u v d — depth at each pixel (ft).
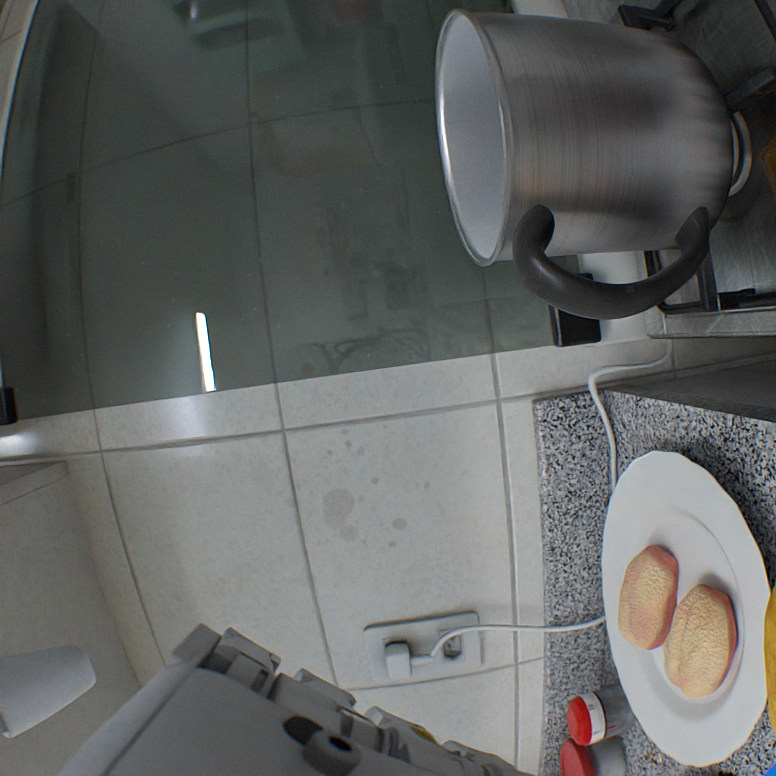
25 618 1.027
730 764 0.653
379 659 1.540
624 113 0.573
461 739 1.602
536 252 0.643
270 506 1.524
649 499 1.114
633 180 0.624
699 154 0.598
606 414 1.397
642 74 0.564
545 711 1.547
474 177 0.997
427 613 1.562
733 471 0.836
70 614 1.268
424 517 1.542
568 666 1.527
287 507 1.526
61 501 1.403
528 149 0.592
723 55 0.660
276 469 1.518
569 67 0.560
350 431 1.520
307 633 1.552
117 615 1.527
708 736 0.708
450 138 0.977
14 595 1.014
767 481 0.720
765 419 0.736
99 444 1.494
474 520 1.549
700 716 0.783
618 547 1.299
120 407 1.490
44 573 1.198
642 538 1.198
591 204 0.654
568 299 0.646
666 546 1.082
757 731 0.602
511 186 0.618
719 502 0.791
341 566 1.542
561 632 1.516
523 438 1.540
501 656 1.583
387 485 1.533
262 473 1.518
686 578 0.976
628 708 1.231
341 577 1.544
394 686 1.575
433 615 1.563
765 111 0.612
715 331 0.948
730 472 0.847
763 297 0.715
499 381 1.528
